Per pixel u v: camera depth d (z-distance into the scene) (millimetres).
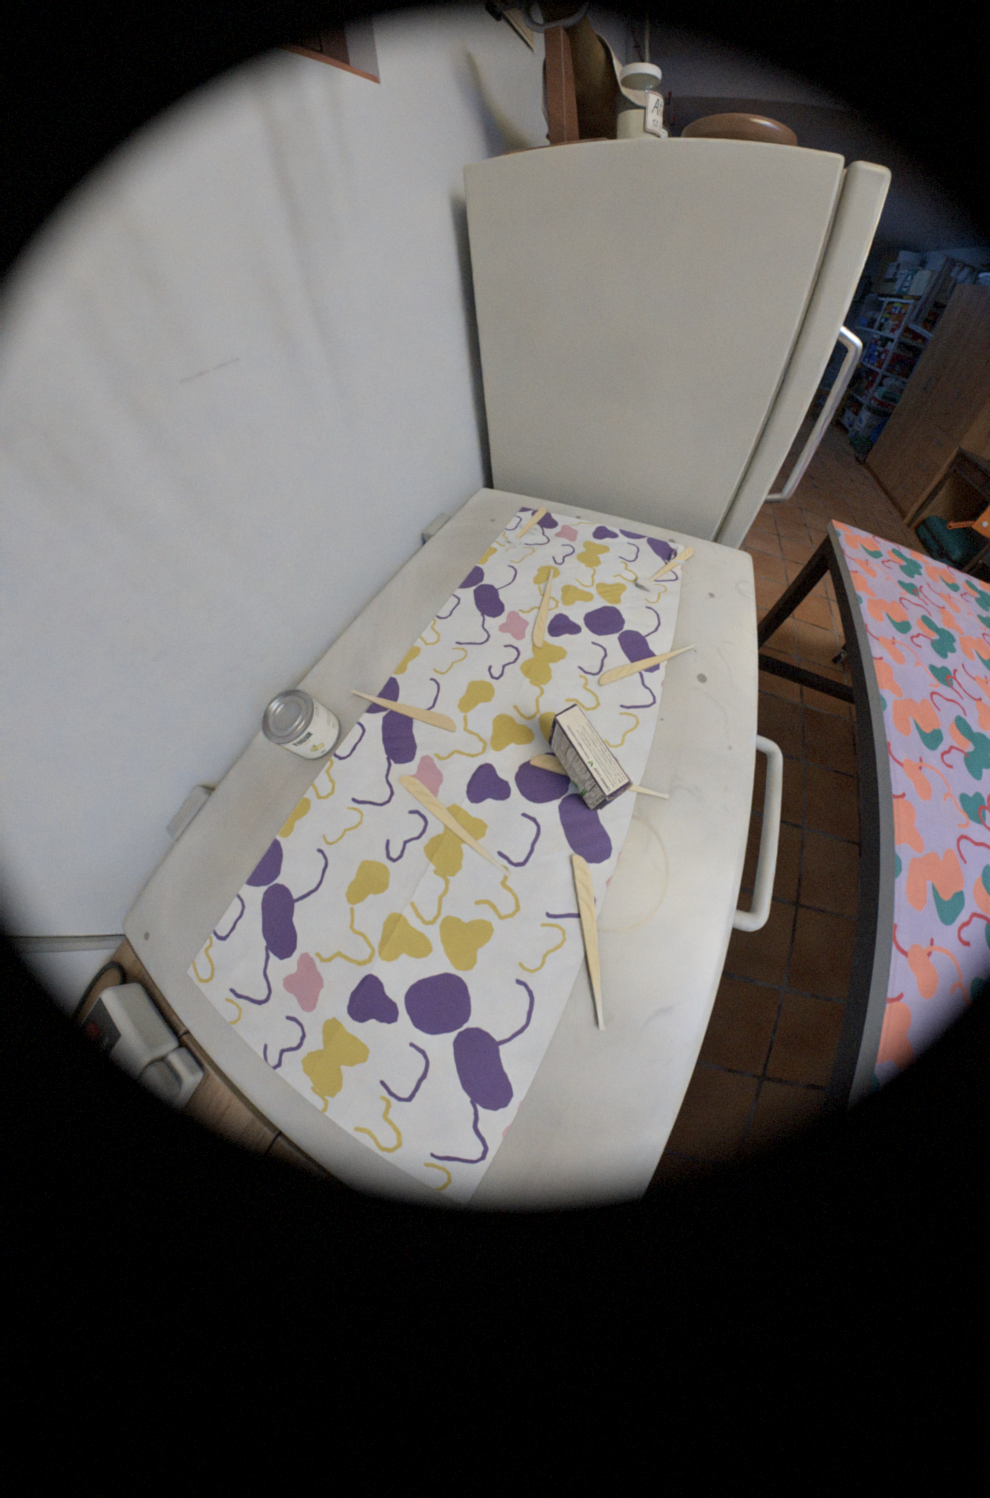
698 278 327
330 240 263
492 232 374
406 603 486
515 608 467
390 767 328
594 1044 166
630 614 448
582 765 259
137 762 250
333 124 186
